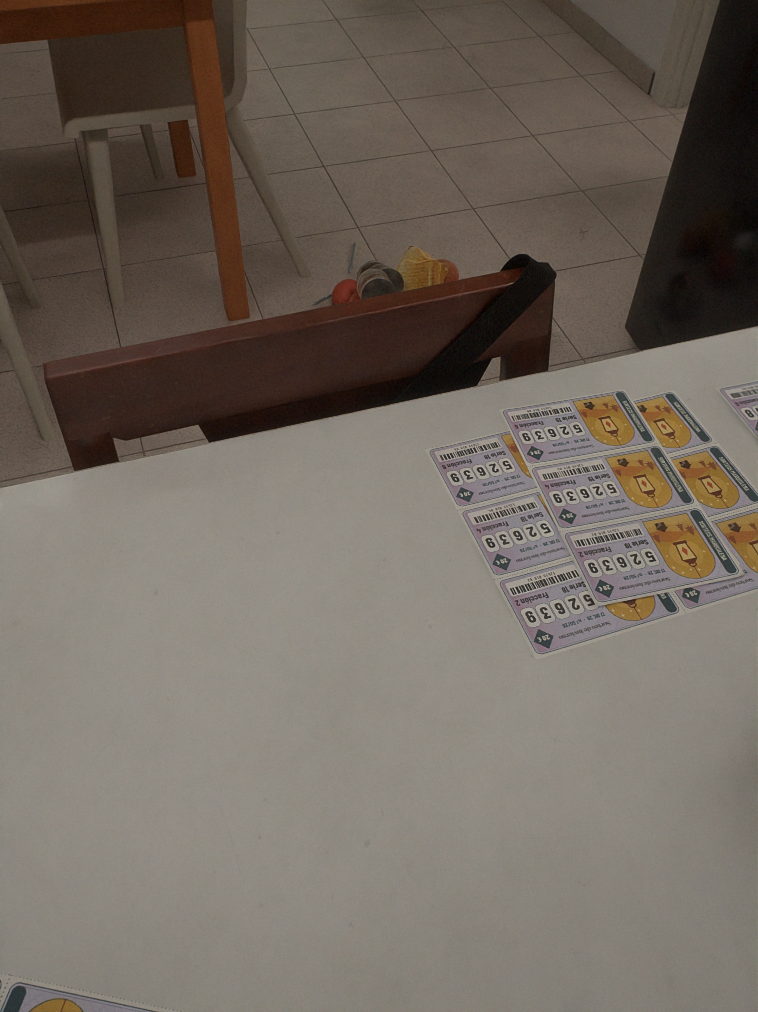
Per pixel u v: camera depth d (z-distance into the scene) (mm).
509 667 547
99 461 666
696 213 1662
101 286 2137
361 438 676
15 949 437
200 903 453
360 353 689
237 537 609
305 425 684
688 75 2746
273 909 452
